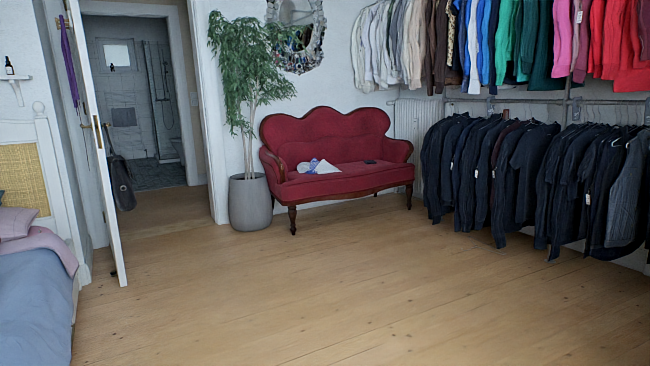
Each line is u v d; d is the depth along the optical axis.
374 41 3.763
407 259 2.906
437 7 2.970
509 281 2.544
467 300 2.344
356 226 3.612
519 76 2.538
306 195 3.430
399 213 3.920
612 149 2.196
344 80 4.133
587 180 2.276
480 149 2.951
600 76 2.183
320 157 3.901
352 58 4.035
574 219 2.524
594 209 2.253
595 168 2.281
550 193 2.467
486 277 2.604
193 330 2.162
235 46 3.245
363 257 2.967
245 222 3.510
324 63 3.994
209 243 3.357
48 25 2.949
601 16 2.106
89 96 2.374
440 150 3.299
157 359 1.945
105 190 2.506
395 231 3.455
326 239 3.338
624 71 2.110
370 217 3.838
